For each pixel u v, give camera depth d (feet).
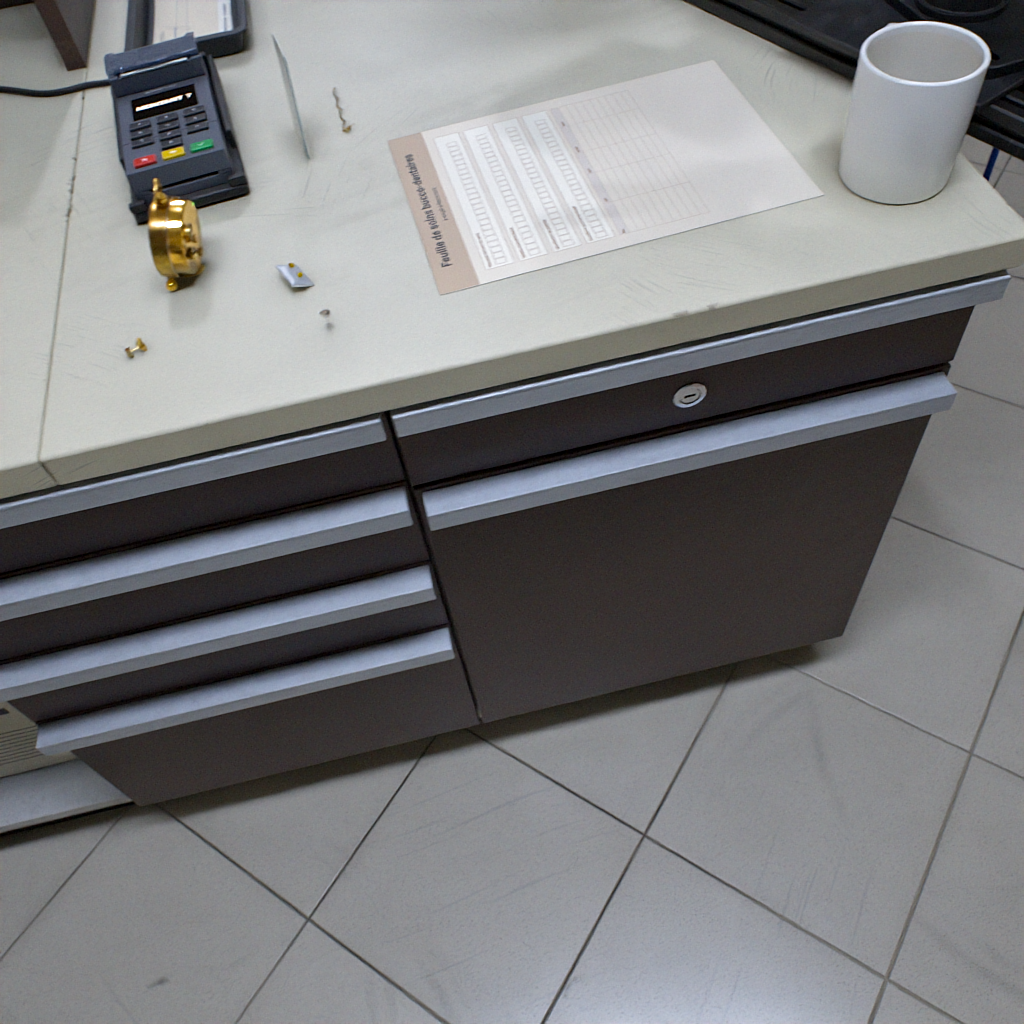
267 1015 3.522
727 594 3.336
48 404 2.124
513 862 3.758
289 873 3.827
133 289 2.341
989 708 3.926
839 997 3.357
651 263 2.191
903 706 3.969
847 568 3.371
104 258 2.431
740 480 2.788
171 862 3.906
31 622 2.612
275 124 2.730
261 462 2.170
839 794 3.781
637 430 2.501
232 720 3.308
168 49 2.919
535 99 2.662
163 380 2.131
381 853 3.836
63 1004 3.621
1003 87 2.255
